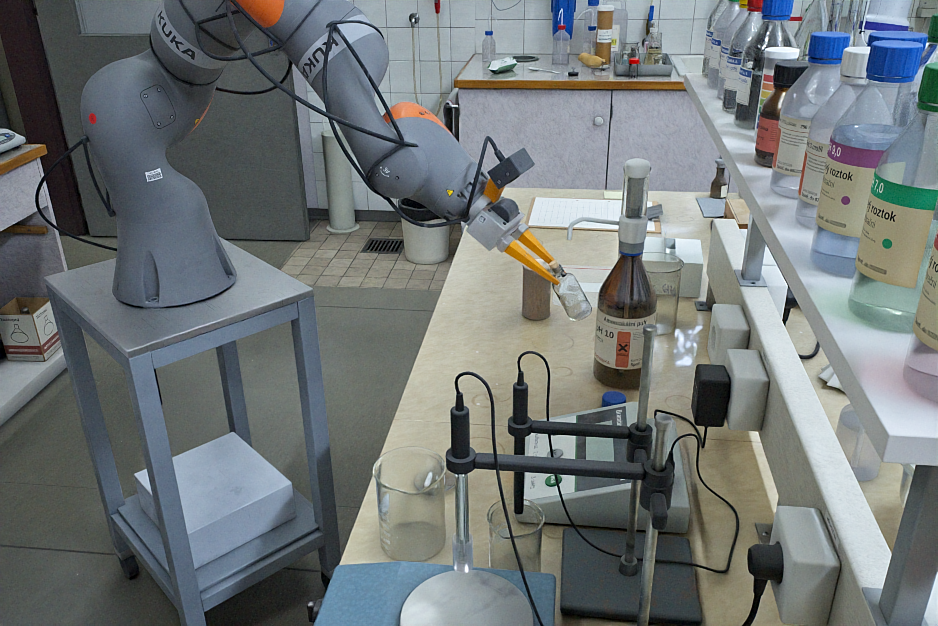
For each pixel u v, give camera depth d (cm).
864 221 52.8
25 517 231.0
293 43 125.8
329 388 289.3
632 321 126.1
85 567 213.1
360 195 436.3
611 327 127.6
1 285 298.5
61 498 238.1
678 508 99.6
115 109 144.8
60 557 216.6
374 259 394.1
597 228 196.3
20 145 272.8
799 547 77.4
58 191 418.1
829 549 77.2
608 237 191.8
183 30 134.9
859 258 53.2
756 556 80.4
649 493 68.6
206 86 148.0
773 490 109.1
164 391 289.5
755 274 126.5
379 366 302.5
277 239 416.5
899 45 54.5
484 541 101.2
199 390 289.7
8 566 214.1
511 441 119.9
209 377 297.6
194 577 170.8
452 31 393.6
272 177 402.3
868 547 75.2
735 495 108.3
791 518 81.0
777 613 90.5
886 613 67.1
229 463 197.9
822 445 89.1
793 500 92.0
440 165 126.6
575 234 193.9
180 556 166.7
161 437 155.0
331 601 85.8
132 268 159.7
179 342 151.4
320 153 429.1
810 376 134.8
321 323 334.4
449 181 126.8
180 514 163.4
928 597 65.0
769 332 112.4
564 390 132.1
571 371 137.4
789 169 74.9
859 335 52.2
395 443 119.9
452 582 85.0
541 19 386.1
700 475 105.6
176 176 156.9
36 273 294.3
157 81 148.6
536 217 203.7
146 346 147.0
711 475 112.1
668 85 329.6
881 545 75.4
